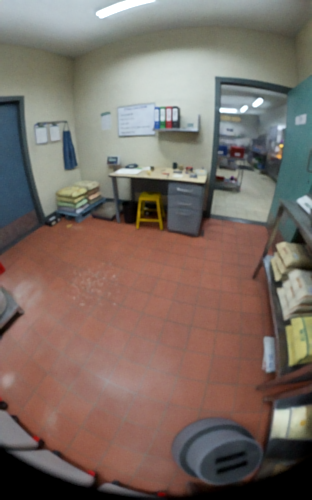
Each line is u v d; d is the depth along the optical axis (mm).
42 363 624
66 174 2650
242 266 1579
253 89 3628
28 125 1667
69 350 780
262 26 927
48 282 1318
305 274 761
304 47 781
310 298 617
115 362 766
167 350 868
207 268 1588
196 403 517
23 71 1195
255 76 1431
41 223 2326
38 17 556
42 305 1071
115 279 1454
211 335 953
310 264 858
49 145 2145
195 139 2098
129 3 768
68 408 393
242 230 2212
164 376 698
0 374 380
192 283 1421
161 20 1174
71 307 1118
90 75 2016
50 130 2049
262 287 1298
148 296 1295
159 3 826
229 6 739
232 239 2026
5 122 1352
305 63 916
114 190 2158
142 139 2326
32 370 544
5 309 811
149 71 1801
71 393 498
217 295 1282
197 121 1975
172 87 1842
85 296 1243
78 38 1310
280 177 1844
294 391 287
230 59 1421
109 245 1925
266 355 701
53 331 883
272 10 564
